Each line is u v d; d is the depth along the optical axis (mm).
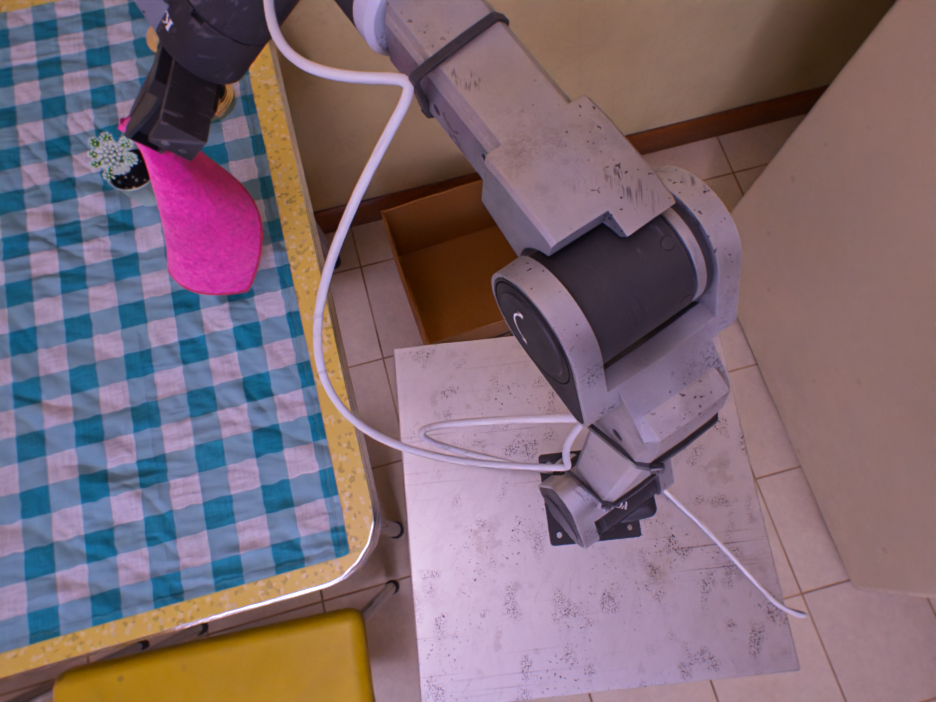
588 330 258
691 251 268
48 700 1245
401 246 1456
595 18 1114
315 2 935
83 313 673
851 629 1260
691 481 653
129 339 664
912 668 1239
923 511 997
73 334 666
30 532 610
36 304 676
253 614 1283
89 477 623
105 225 702
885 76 857
